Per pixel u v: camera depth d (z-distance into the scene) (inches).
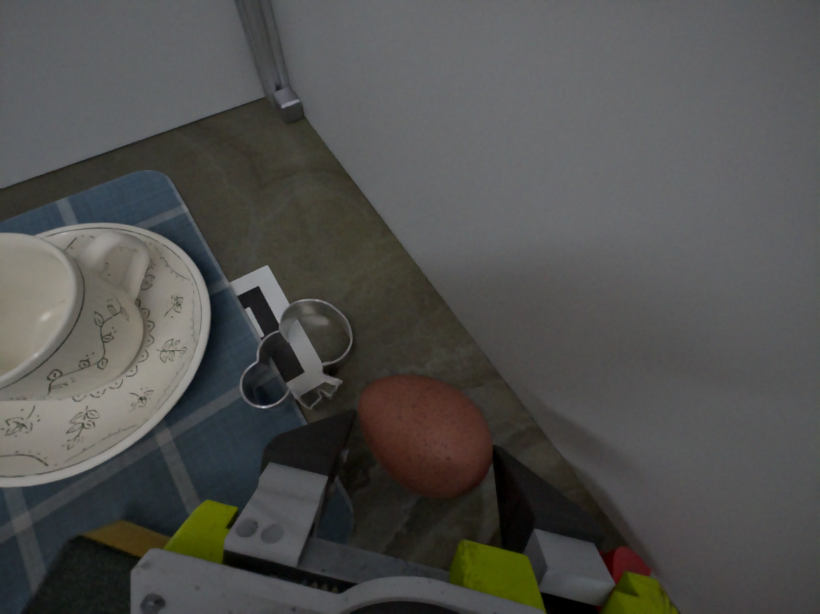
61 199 9.31
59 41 7.71
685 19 2.49
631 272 3.96
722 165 2.74
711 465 4.44
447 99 5.07
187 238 9.24
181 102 10.20
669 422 4.67
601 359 5.18
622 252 3.92
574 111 3.54
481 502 7.66
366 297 9.23
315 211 10.09
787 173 2.45
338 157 10.66
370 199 10.18
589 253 4.33
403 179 7.66
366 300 9.20
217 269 8.99
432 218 7.45
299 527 4.00
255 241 9.53
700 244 3.18
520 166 4.55
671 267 3.53
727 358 3.53
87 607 5.28
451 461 5.83
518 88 3.96
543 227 4.77
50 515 6.73
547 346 6.24
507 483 5.79
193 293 7.85
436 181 6.52
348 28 6.35
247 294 8.92
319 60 8.15
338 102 8.48
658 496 5.76
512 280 6.09
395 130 6.83
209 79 10.14
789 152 2.39
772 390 3.31
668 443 4.90
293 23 8.30
